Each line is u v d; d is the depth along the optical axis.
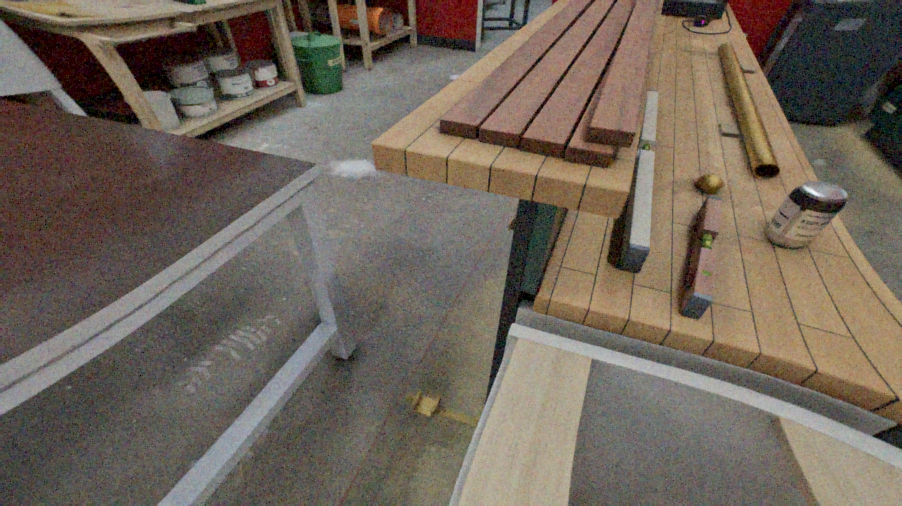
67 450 1.168
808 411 0.454
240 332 1.403
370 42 3.512
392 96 3.103
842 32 2.617
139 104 1.901
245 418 0.984
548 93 0.519
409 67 3.642
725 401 0.462
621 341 0.519
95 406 1.232
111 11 1.799
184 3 2.035
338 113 2.821
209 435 1.156
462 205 2.028
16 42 1.663
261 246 1.742
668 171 0.767
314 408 1.208
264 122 2.664
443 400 1.240
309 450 1.124
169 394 1.240
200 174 0.820
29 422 1.225
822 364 0.455
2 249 0.648
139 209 0.725
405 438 1.151
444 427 1.178
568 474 0.390
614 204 0.392
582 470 0.703
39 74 1.716
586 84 0.549
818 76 2.779
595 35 0.755
